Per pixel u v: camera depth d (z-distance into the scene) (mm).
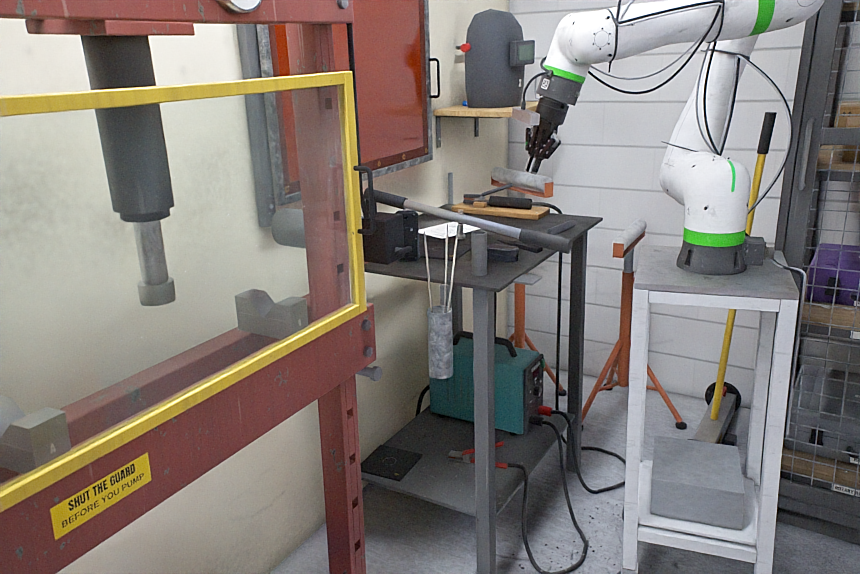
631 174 2983
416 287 2692
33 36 1412
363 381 2470
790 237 2095
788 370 1739
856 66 2543
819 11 1933
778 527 2324
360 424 2488
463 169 2890
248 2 1204
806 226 2069
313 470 2296
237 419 1321
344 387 1684
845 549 2236
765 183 2758
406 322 2662
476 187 3005
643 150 2935
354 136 1447
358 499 1796
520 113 1834
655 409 3015
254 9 1216
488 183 3096
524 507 2174
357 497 1793
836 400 2484
